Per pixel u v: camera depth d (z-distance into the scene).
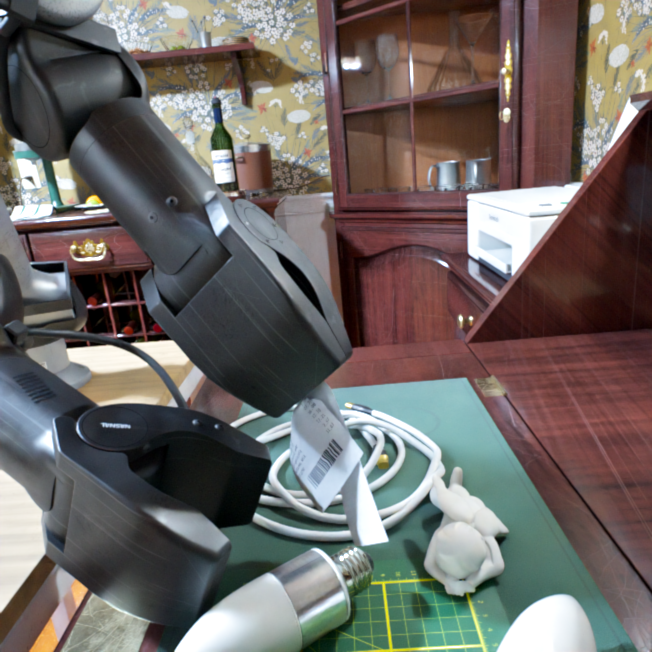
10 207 2.247
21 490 0.453
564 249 0.727
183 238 0.327
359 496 0.337
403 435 0.516
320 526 0.414
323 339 0.318
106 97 0.349
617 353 0.683
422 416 0.568
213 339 0.331
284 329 0.315
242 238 0.310
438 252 1.807
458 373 0.669
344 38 2.015
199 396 0.675
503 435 0.518
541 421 0.537
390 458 0.496
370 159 2.139
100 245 1.800
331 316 0.343
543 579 0.345
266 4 2.024
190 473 0.362
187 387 0.712
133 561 0.294
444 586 0.343
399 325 2.002
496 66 2.040
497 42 2.016
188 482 0.365
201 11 2.032
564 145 1.503
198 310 0.330
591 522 0.392
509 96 1.495
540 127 1.490
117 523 0.290
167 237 0.330
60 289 0.635
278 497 0.455
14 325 0.392
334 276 2.324
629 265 0.733
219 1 2.022
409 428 0.534
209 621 0.282
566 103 1.472
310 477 0.355
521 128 1.516
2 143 2.174
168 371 0.691
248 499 0.373
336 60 1.881
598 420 0.529
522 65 1.470
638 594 0.328
